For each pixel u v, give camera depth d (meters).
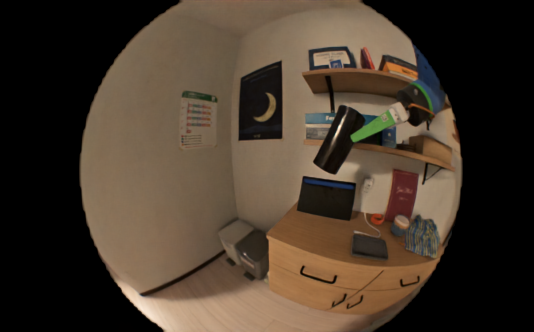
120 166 0.232
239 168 0.929
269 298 0.513
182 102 0.508
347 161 0.476
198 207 0.730
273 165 0.729
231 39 0.574
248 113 0.764
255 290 0.584
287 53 0.487
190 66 0.441
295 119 0.585
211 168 0.805
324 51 0.341
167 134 0.482
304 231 0.380
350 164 0.469
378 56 0.192
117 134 0.183
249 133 0.793
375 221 0.334
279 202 0.759
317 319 0.261
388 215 0.318
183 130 0.569
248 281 0.669
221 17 0.266
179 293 0.336
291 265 0.340
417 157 0.155
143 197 0.375
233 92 0.817
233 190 1.026
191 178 0.671
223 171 0.906
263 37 0.522
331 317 0.240
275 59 0.544
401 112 0.096
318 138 0.365
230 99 0.825
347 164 0.478
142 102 0.276
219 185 0.886
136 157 0.327
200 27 0.273
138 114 0.280
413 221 0.222
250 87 0.707
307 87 0.499
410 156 0.177
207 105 0.670
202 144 0.710
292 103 0.572
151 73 0.235
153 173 0.436
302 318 0.301
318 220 0.439
